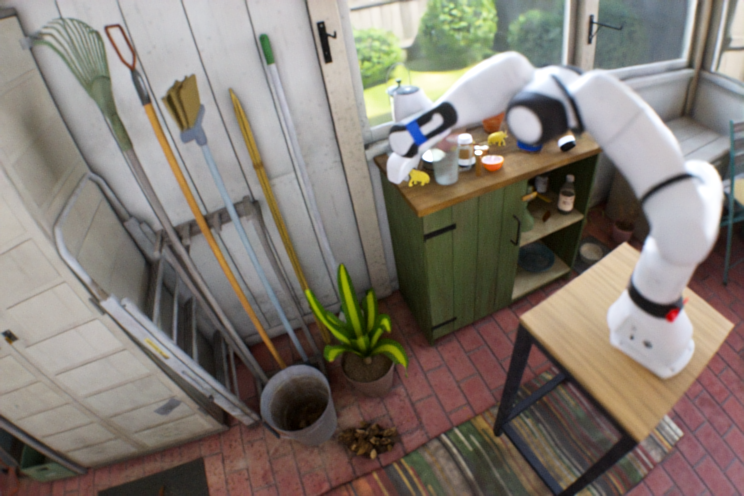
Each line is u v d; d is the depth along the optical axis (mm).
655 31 1657
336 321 1433
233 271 1531
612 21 1530
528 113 596
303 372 1431
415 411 1472
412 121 865
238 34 1015
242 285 1592
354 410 1509
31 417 996
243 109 1164
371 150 1410
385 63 4145
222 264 1152
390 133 942
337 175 1454
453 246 1308
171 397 1207
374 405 1515
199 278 1148
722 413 1149
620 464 1135
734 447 1029
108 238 1050
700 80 1891
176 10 897
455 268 1384
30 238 697
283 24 1049
